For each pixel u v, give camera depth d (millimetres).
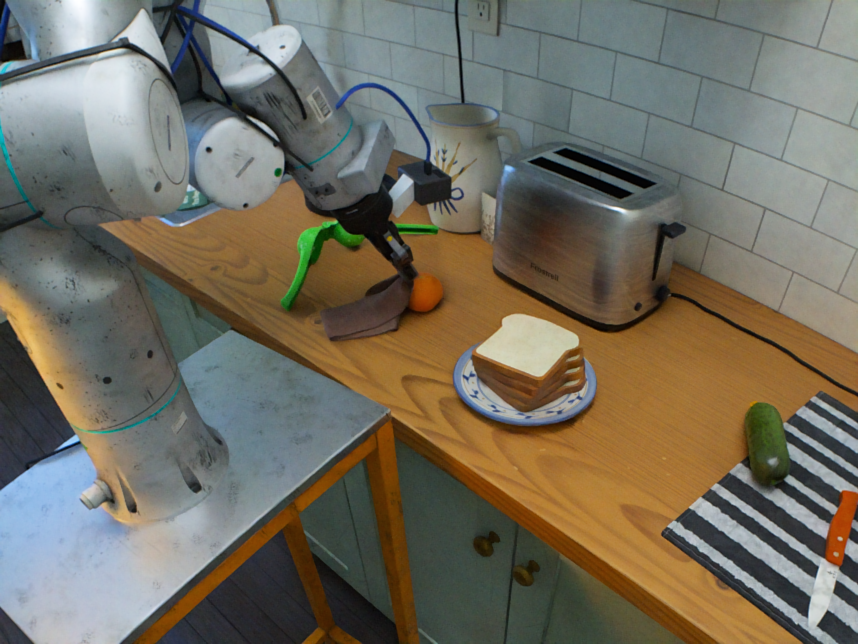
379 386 863
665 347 928
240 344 856
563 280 919
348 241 1039
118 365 542
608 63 903
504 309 971
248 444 747
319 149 658
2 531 670
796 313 975
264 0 1270
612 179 842
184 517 684
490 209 1027
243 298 986
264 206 1173
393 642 1672
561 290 935
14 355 2359
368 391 857
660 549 719
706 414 847
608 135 990
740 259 982
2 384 2256
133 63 375
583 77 946
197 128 596
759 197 893
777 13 710
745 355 926
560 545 750
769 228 914
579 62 933
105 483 660
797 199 856
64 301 475
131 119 378
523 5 923
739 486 769
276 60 565
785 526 736
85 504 661
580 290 910
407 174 790
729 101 826
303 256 994
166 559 653
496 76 1048
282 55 565
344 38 1204
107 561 650
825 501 760
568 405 825
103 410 568
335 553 1535
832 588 682
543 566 888
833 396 881
